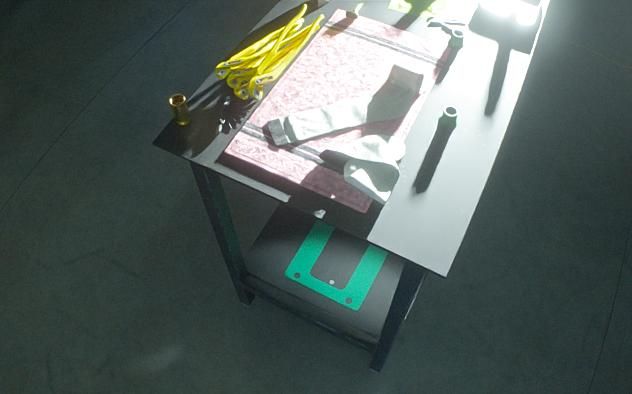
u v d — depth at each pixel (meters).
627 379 1.594
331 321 1.535
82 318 1.795
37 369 1.708
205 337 1.752
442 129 0.985
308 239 1.654
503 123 0.990
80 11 2.631
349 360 1.698
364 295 1.562
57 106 2.281
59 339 1.760
